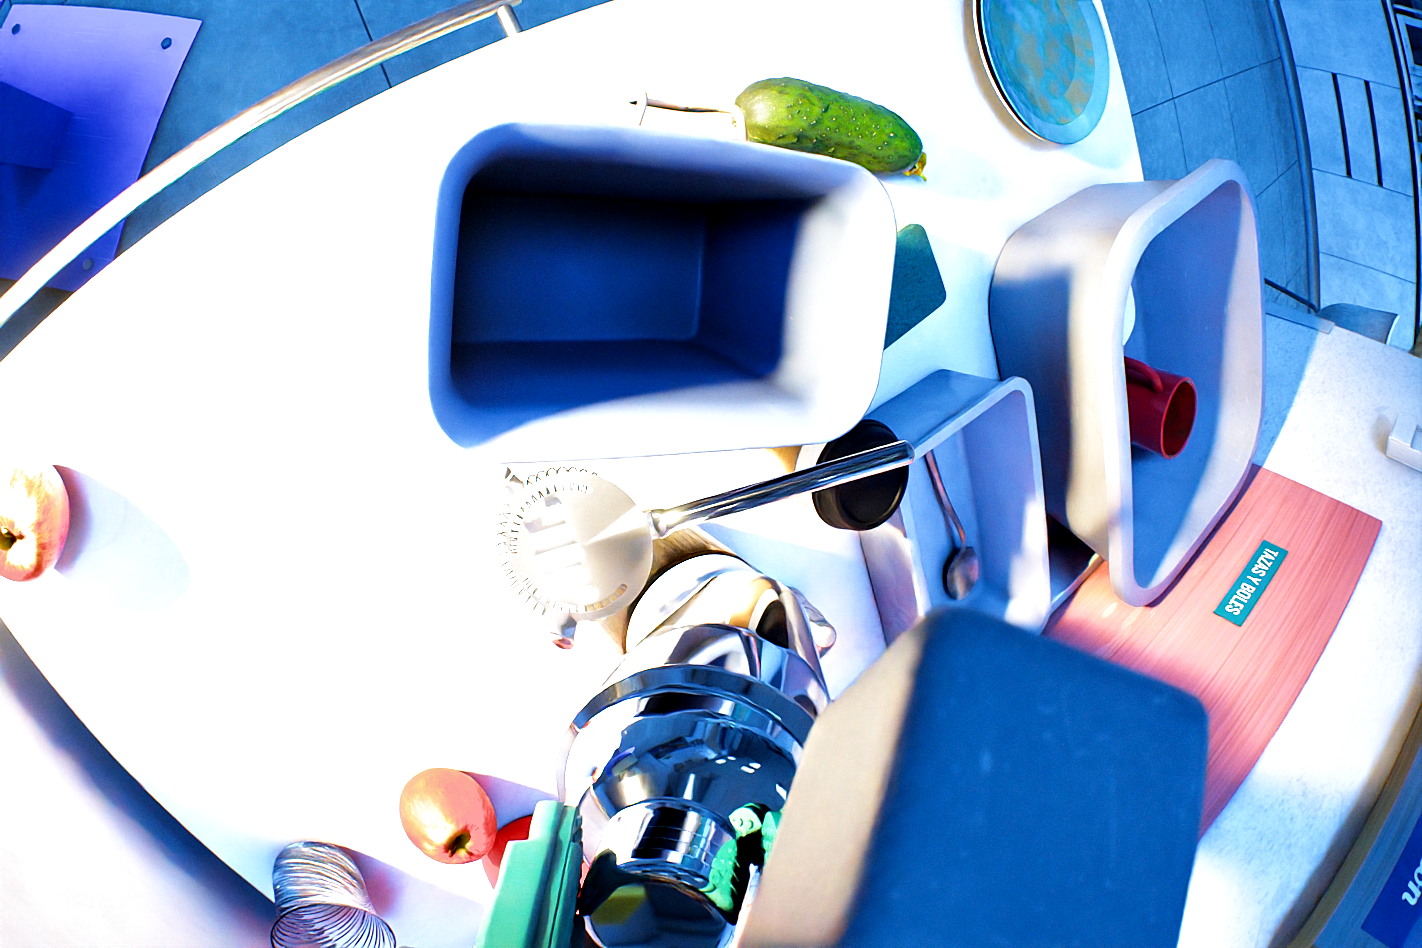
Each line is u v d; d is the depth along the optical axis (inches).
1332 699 18.48
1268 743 18.66
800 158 12.47
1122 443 19.75
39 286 12.10
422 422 16.33
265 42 36.50
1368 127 89.16
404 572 17.19
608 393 13.59
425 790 17.65
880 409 22.24
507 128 10.08
